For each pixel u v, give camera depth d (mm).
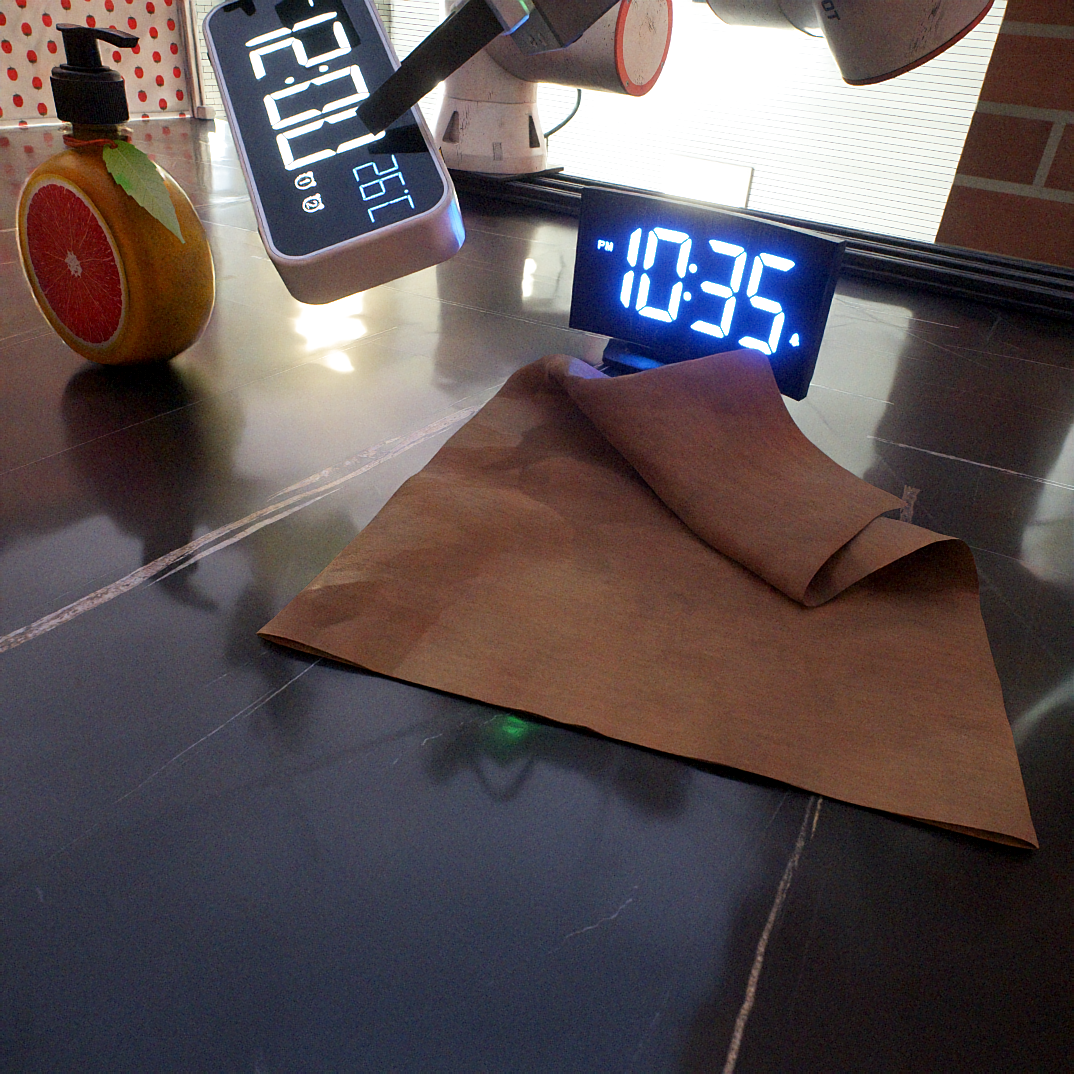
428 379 524
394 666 298
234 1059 187
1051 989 216
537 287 710
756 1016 204
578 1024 199
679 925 223
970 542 404
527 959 212
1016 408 558
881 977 215
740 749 274
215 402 472
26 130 1162
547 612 329
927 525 415
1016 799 263
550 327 625
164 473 402
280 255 364
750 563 355
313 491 398
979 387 586
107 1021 192
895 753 278
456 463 428
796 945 220
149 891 219
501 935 217
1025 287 753
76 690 278
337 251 362
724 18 563
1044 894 240
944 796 263
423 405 490
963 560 361
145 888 220
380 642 307
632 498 408
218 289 641
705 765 271
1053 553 402
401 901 223
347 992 201
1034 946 225
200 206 863
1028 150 941
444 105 999
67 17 1197
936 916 231
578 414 483
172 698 278
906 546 350
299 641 300
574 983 207
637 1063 193
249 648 302
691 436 398
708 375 417
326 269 368
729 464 397
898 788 266
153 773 252
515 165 1007
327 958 208
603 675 301
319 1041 192
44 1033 189
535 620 325
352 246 363
